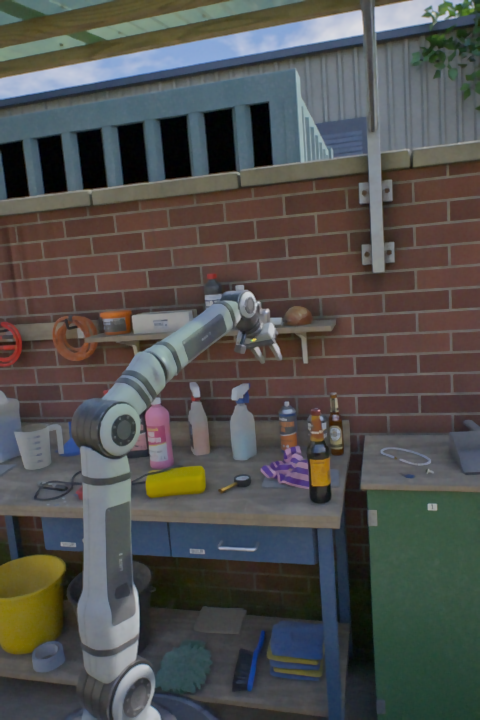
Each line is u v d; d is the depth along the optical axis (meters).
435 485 1.578
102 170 3.410
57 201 2.200
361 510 2.139
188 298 2.163
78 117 3.358
